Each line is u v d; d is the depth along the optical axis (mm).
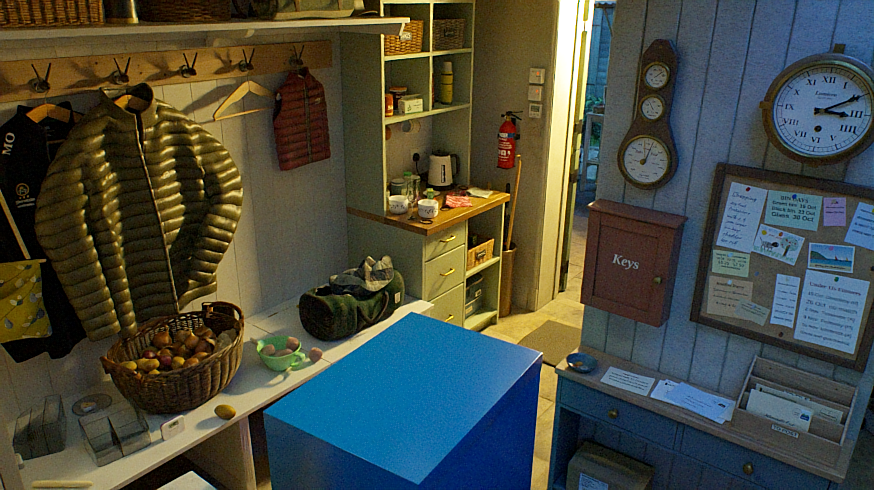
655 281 1904
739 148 1775
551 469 2285
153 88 2598
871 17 1513
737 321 1900
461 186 4051
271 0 2485
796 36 1617
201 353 2631
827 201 1666
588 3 4013
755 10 1658
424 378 1841
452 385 1811
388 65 3662
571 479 2245
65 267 2316
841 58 1514
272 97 3047
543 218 4206
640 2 1825
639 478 2163
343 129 3498
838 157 1574
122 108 2398
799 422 1748
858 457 3088
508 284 4283
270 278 3331
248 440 2634
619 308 2038
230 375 2641
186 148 2678
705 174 1850
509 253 4182
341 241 3693
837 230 1672
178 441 2373
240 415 2531
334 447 1567
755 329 1874
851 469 3009
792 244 1747
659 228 1883
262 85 3014
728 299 1897
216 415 2522
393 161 3894
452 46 3673
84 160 2313
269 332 3137
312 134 3217
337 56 3341
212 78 2772
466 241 3720
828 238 1690
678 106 1842
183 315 2828
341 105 3445
